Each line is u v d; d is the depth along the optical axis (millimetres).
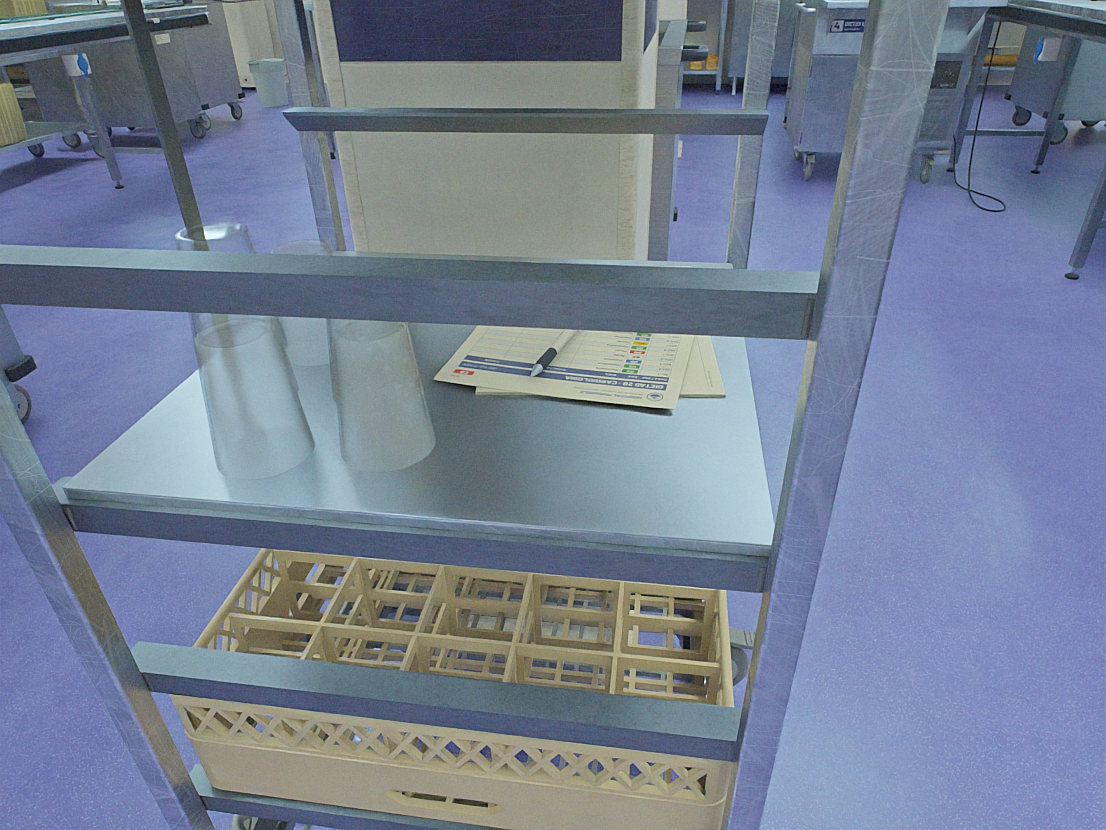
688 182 4181
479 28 887
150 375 2350
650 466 535
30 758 1221
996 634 1400
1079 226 3397
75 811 1143
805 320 373
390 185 1009
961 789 1145
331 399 626
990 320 2568
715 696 696
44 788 1176
